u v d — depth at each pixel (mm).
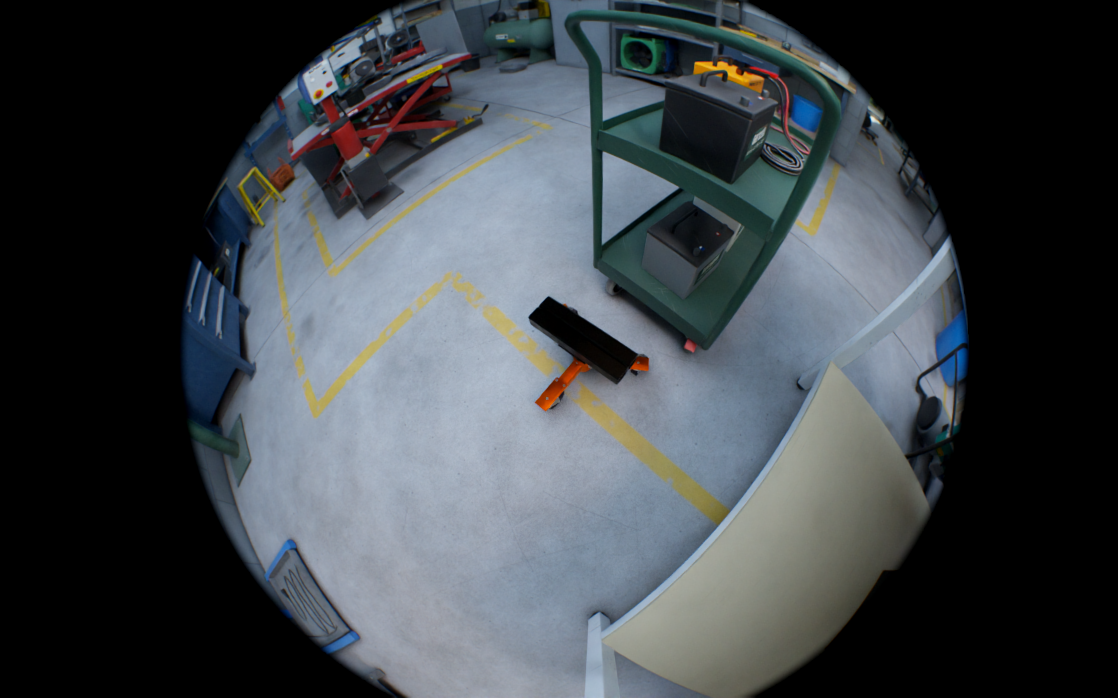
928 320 1016
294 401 1028
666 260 852
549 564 783
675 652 461
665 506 839
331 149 1654
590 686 314
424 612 695
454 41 1194
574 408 980
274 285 1368
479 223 1342
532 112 1867
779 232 441
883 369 939
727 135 419
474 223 1345
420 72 1166
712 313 899
